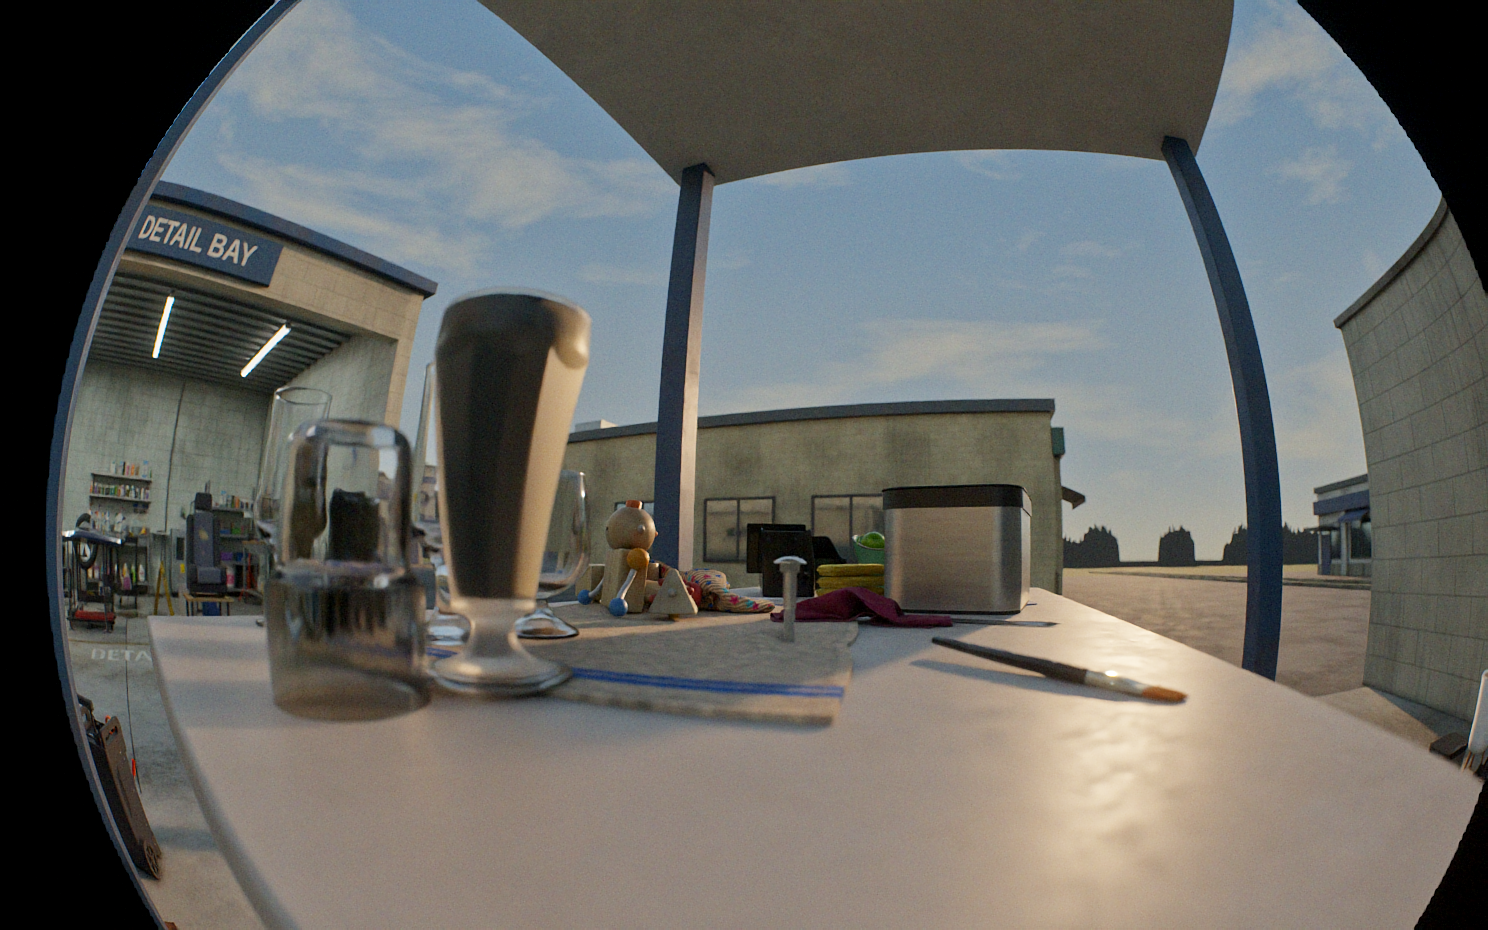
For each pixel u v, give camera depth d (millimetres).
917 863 104
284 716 138
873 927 81
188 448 4560
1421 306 995
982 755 173
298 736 126
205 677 142
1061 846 103
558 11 1126
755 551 1257
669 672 301
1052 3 1009
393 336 4435
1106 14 961
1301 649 3398
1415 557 1455
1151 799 116
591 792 138
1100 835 104
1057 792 134
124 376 2692
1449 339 780
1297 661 3004
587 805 129
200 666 153
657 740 191
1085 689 255
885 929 80
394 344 4540
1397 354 1425
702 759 174
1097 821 111
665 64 1539
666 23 1303
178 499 4418
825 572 1006
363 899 62
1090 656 349
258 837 62
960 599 708
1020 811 125
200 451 4837
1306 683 2370
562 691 240
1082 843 102
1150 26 918
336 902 57
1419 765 57
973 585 701
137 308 1855
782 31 1386
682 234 2245
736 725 216
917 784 152
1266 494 1439
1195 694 213
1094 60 1243
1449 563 1067
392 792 111
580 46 1351
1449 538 1072
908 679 307
